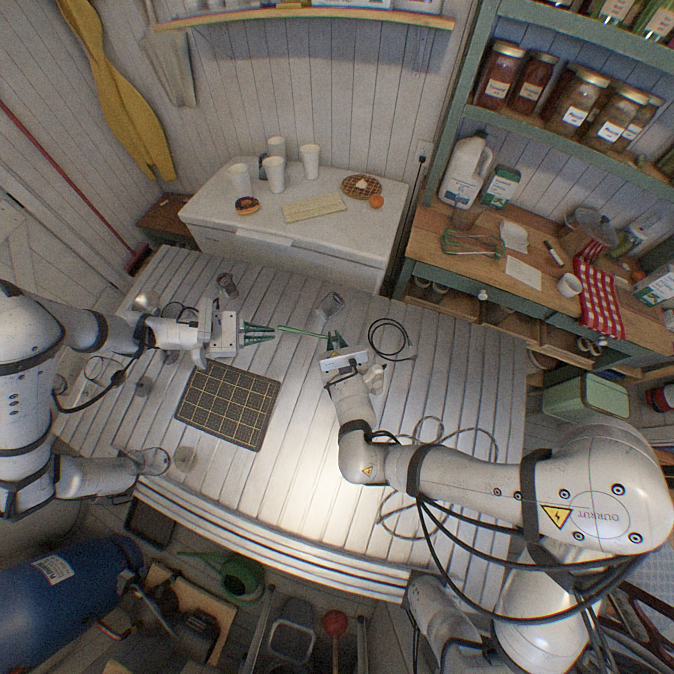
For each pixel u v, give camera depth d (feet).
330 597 3.257
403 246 4.864
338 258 3.024
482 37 1.343
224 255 3.805
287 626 2.817
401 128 2.890
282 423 2.284
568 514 0.449
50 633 1.564
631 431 0.490
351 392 1.517
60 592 1.863
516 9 1.111
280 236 2.965
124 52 2.573
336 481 2.065
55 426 2.118
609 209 2.542
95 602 2.157
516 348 2.617
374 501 1.987
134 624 2.271
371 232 2.932
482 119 1.870
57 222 3.329
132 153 4.007
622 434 0.477
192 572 3.328
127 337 1.330
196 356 1.544
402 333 2.676
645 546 0.326
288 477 2.073
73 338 0.951
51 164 2.926
